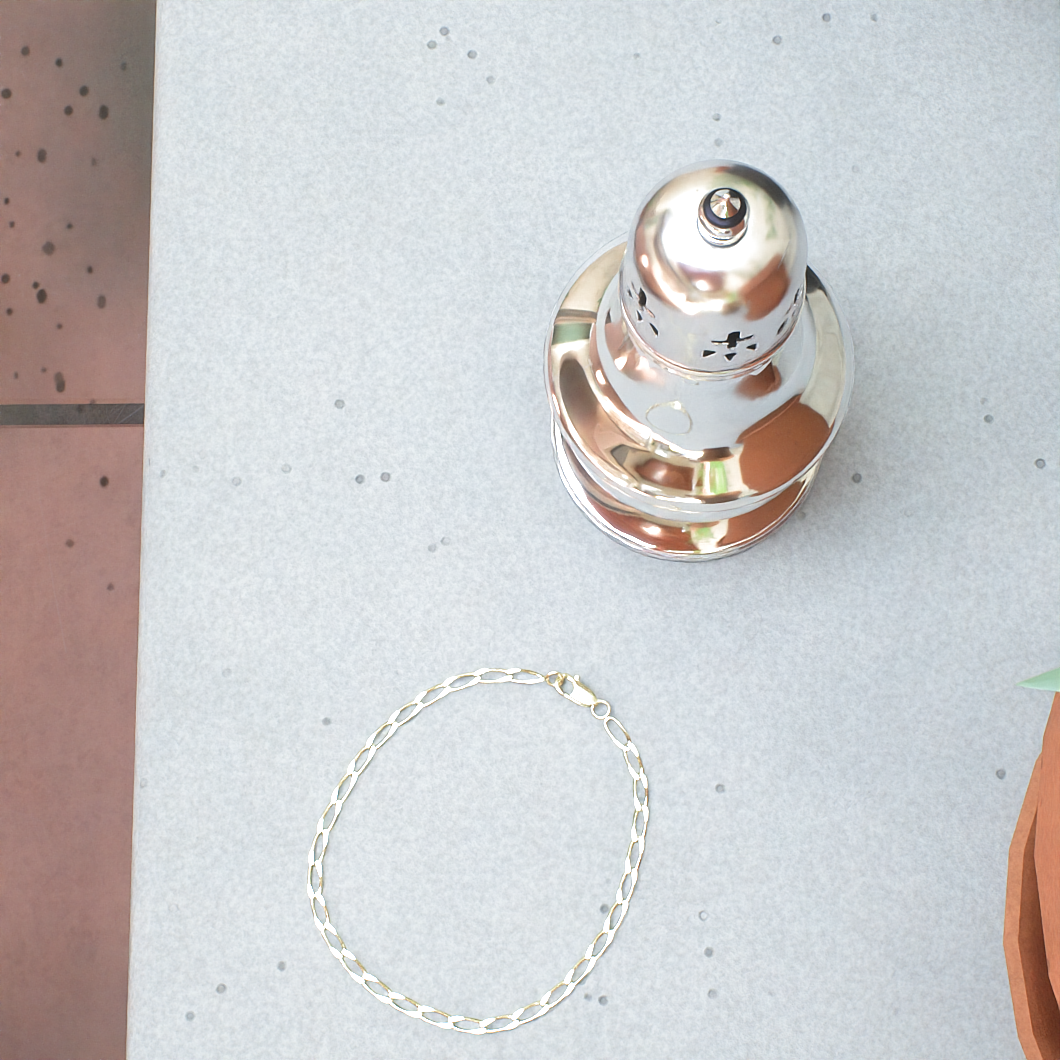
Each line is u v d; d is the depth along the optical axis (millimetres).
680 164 541
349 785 512
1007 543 522
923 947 504
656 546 518
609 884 507
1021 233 537
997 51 546
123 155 1034
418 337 533
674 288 420
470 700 516
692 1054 500
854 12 548
